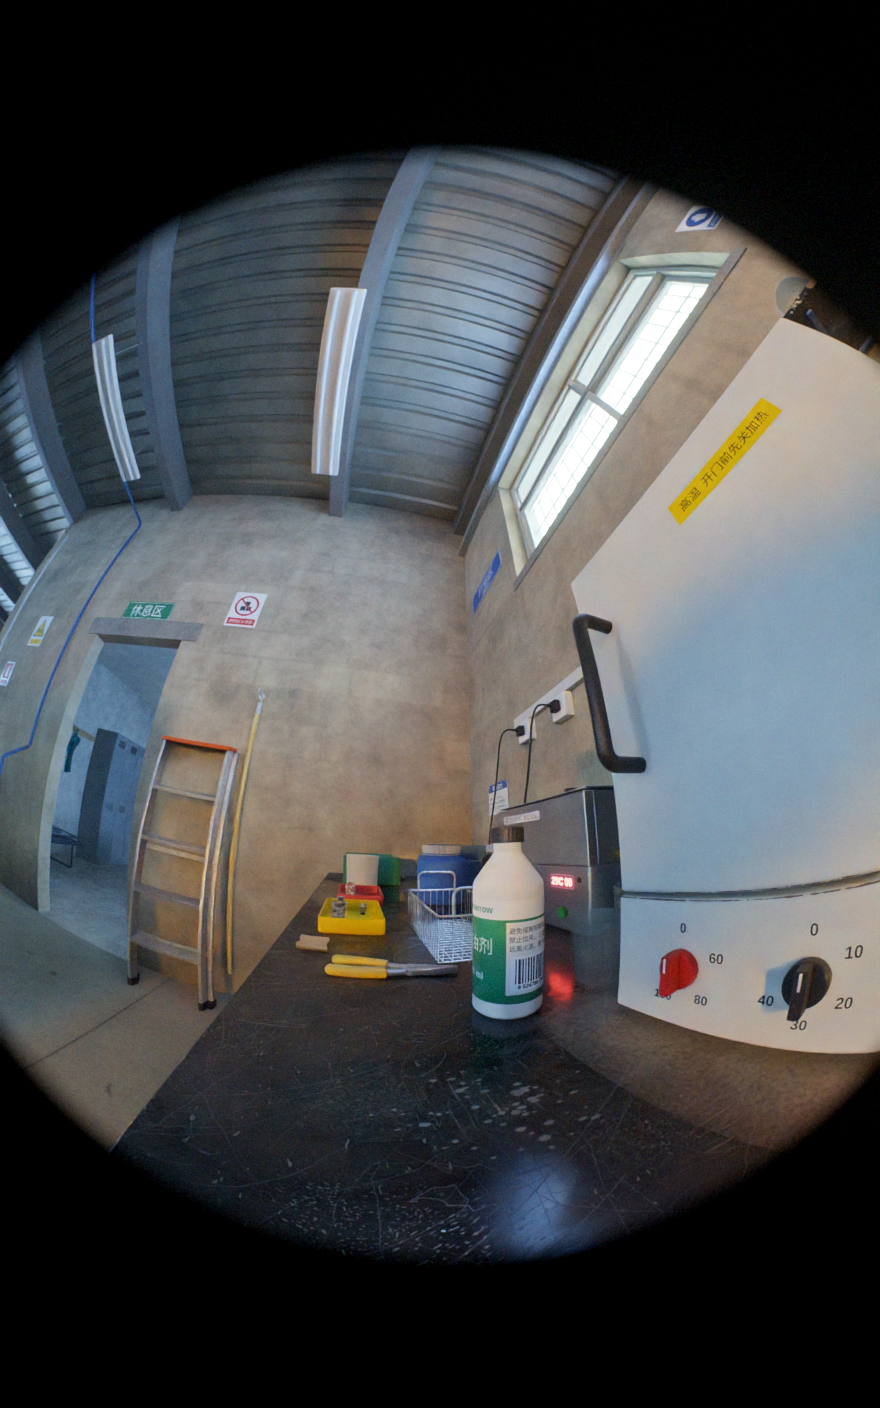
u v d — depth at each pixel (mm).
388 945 420
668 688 215
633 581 257
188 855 1166
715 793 163
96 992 434
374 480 2398
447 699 2045
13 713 929
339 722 1787
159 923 1017
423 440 2064
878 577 54
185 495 2021
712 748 171
